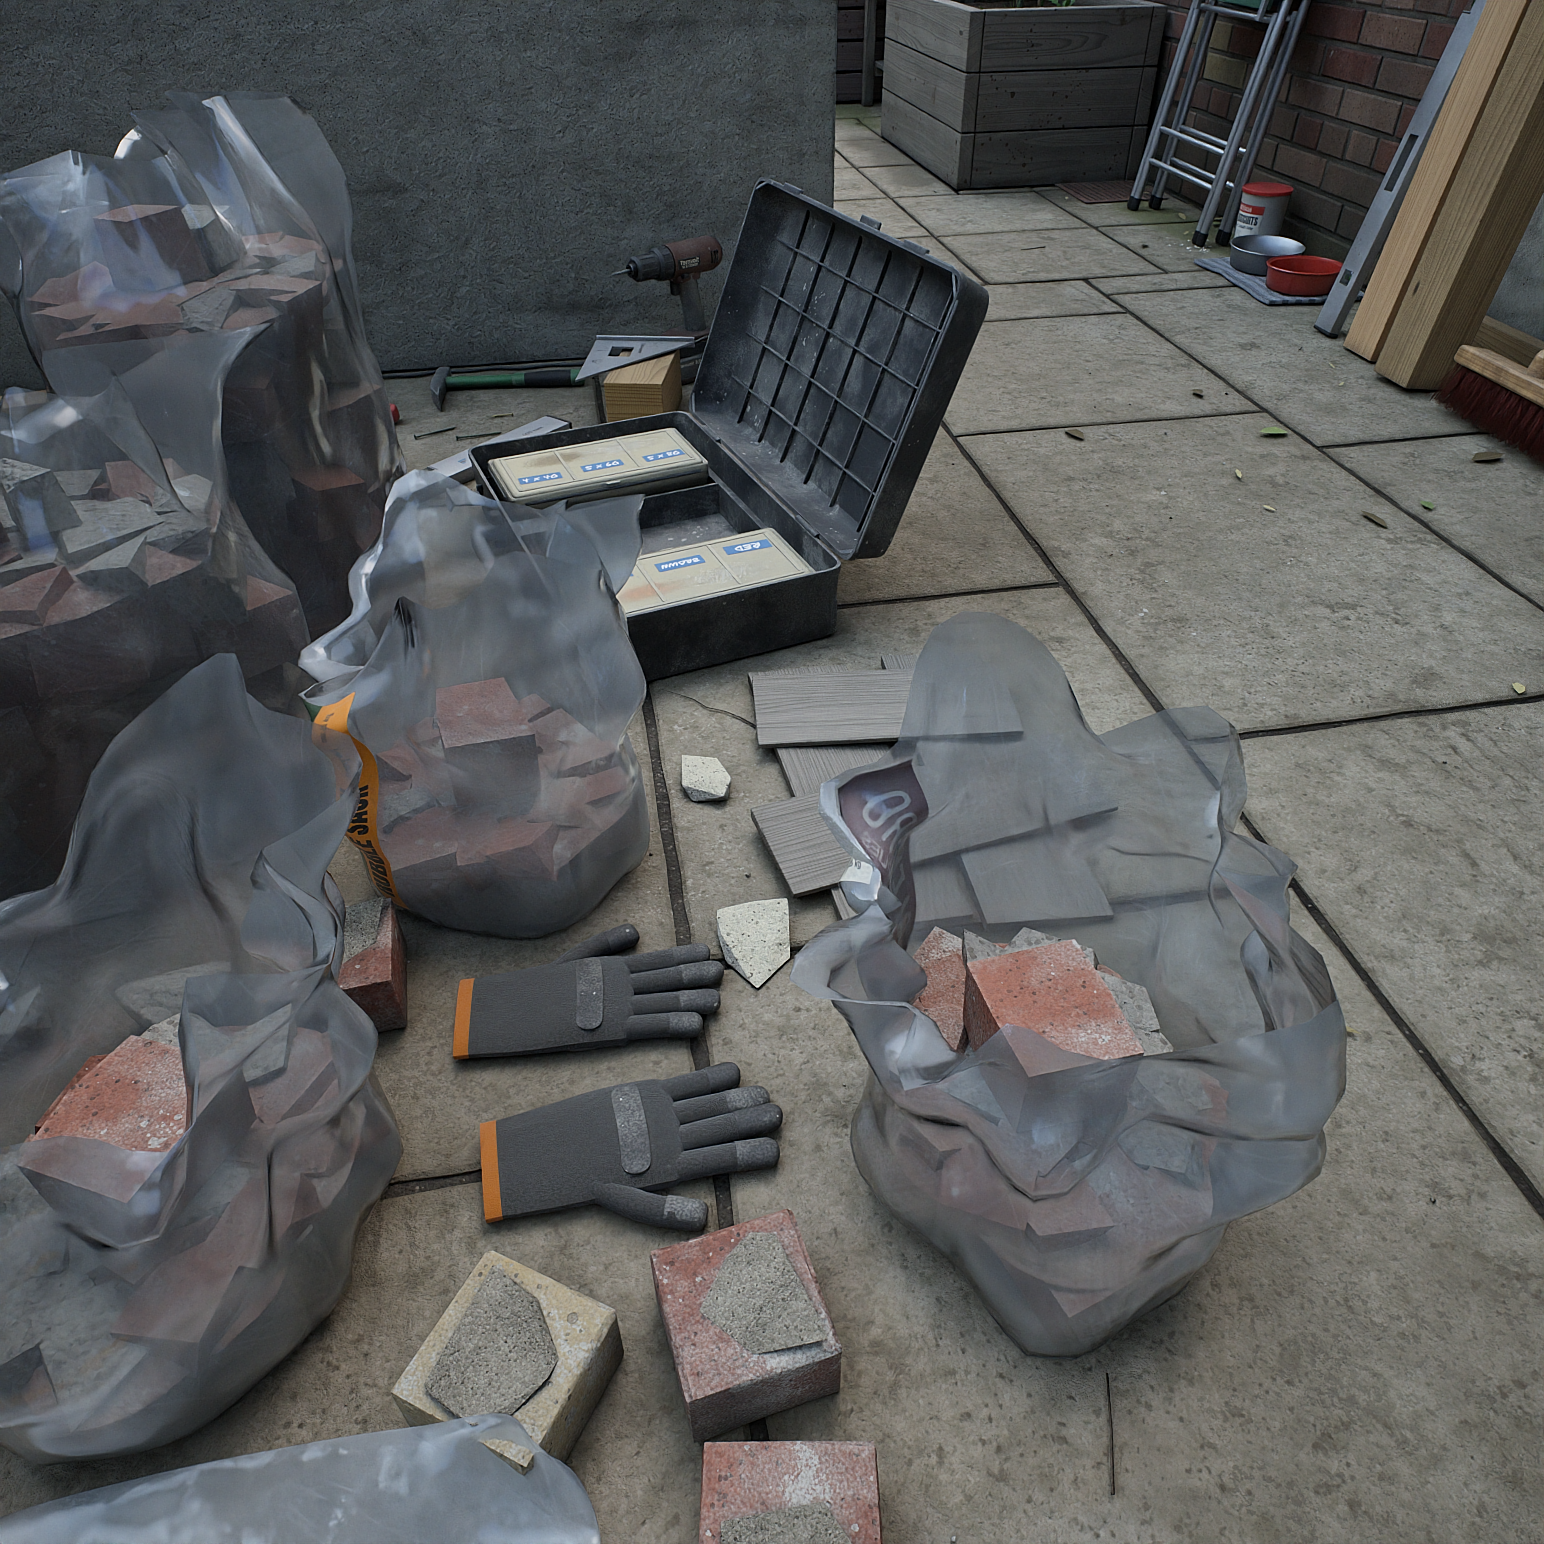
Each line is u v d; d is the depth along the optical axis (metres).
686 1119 0.876
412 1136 0.887
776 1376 0.685
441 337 2.224
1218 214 3.173
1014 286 2.667
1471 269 1.967
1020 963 0.795
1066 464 1.869
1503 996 0.988
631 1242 0.816
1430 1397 0.730
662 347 2.012
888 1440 0.712
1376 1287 0.786
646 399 1.916
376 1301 0.785
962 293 1.240
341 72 1.930
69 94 1.882
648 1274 0.797
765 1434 0.721
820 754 1.244
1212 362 2.248
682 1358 0.691
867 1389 0.735
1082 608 1.518
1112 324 2.439
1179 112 3.109
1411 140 2.170
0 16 1.804
